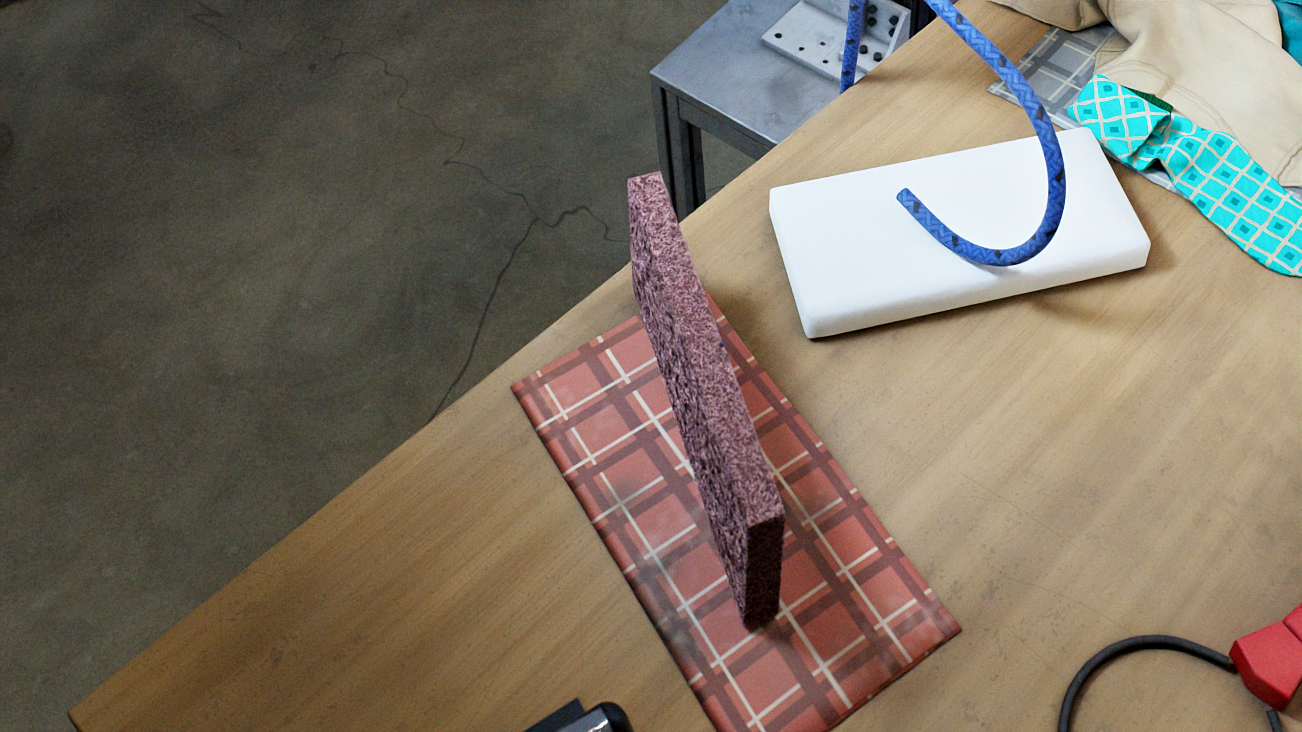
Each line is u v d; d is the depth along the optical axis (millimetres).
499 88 2282
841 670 819
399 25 2386
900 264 997
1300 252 1038
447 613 845
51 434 1833
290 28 2379
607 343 978
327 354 1922
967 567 868
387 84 2287
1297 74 1138
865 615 843
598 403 945
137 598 1679
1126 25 1176
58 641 1642
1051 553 875
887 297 977
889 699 811
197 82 2287
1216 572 867
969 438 931
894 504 897
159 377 1895
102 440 1827
